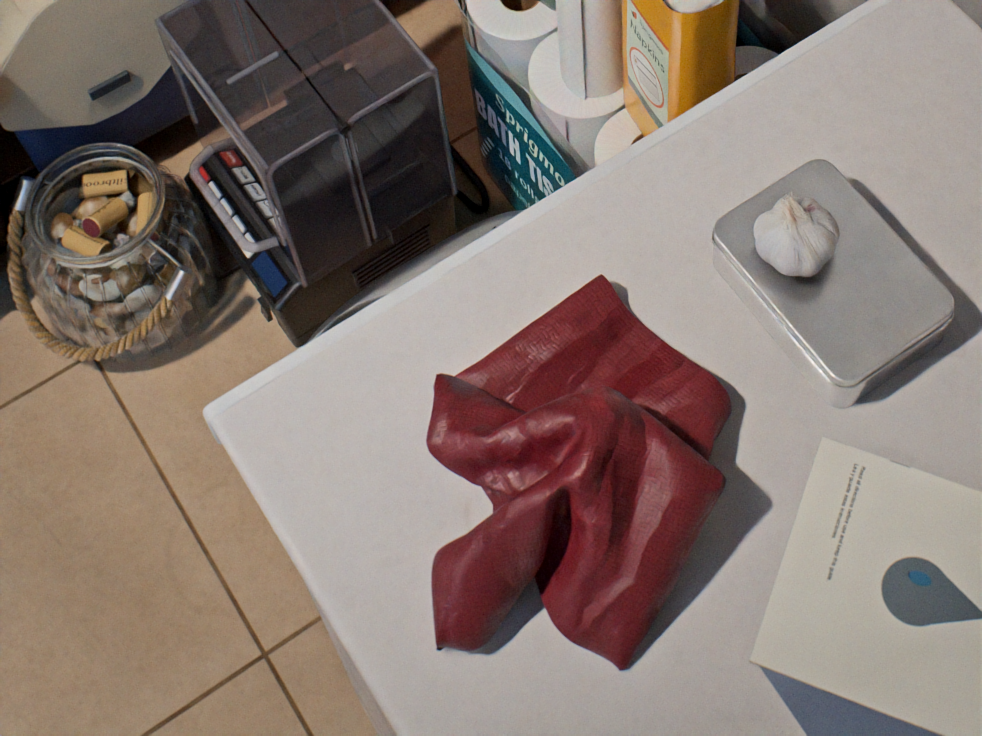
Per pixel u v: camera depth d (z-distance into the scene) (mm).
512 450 1002
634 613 985
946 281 1130
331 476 1068
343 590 1027
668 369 1087
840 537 1031
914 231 1152
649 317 1122
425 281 1142
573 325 1101
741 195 1172
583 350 1098
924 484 1048
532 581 1026
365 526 1049
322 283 1787
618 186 1179
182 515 1759
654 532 986
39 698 1660
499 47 1735
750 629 1006
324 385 1103
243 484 1775
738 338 1111
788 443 1070
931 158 1183
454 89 2045
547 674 995
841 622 1003
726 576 1024
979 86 1216
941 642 994
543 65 1698
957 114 1203
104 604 1710
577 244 1155
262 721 1641
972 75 1221
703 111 1211
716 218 1162
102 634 1693
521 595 1022
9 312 1897
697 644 1002
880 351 1058
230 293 1901
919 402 1082
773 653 994
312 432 1085
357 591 1027
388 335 1121
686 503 989
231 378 1843
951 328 1110
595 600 985
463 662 1001
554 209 1171
